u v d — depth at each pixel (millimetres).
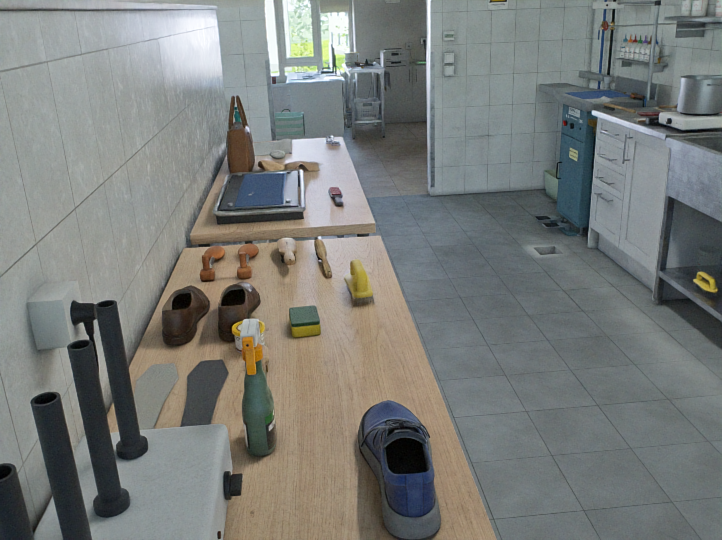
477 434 2690
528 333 3489
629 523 2205
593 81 5751
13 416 926
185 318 1530
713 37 4059
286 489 1061
